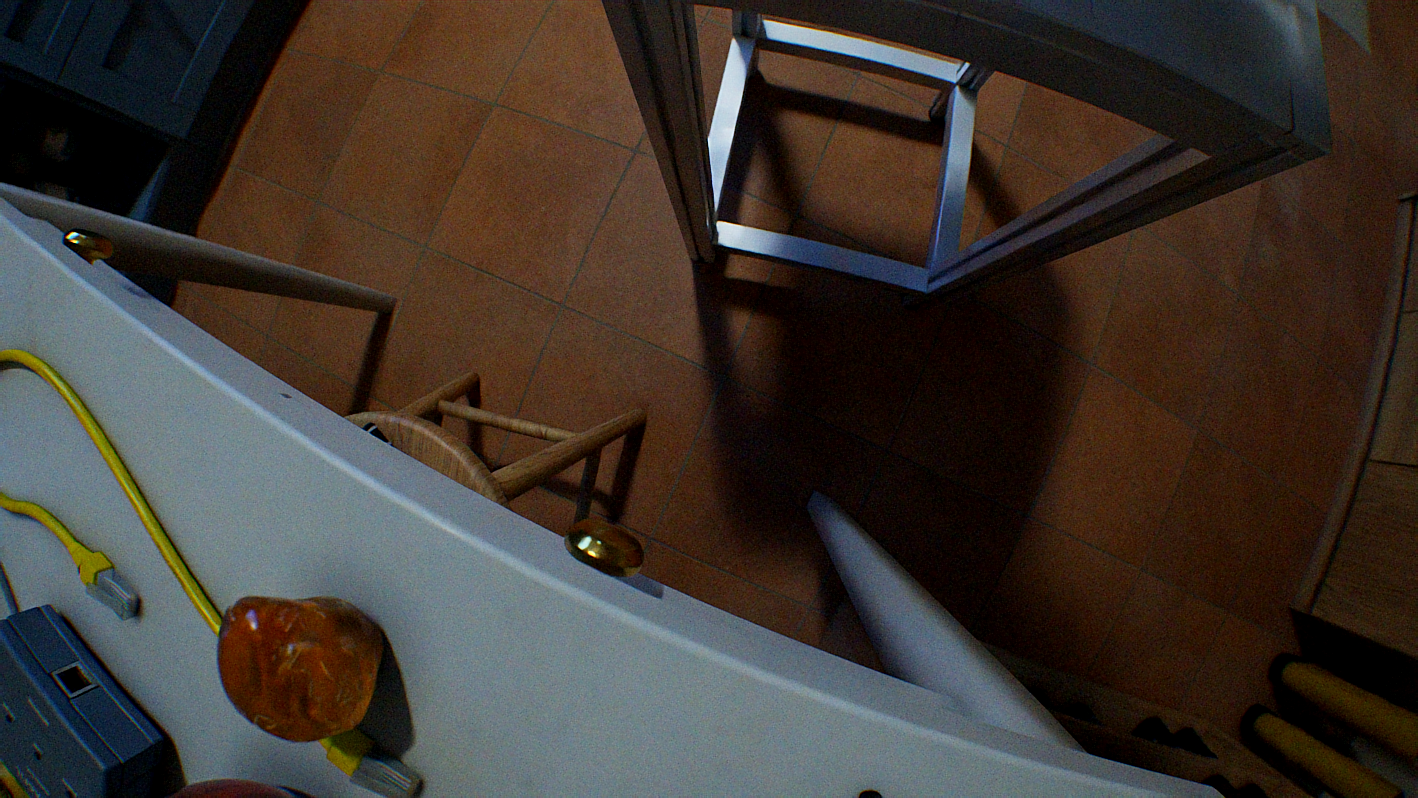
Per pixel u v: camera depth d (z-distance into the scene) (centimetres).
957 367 86.8
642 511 90.9
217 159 94.3
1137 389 84.5
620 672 14.0
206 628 15.0
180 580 14.4
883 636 38.8
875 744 13.6
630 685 14.0
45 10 44.9
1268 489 82.4
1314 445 81.2
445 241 92.0
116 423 15.1
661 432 90.3
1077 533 85.9
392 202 92.6
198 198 94.1
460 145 91.5
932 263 73.4
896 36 23.2
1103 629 85.8
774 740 13.7
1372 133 77.0
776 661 14.7
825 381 88.4
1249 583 83.1
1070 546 86.1
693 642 14.0
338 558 14.5
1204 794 13.7
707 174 54.8
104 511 15.3
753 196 88.3
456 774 14.4
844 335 88.0
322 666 11.4
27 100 70.8
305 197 94.0
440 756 14.4
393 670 14.5
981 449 86.9
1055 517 86.2
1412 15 73.3
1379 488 68.8
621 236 89.9
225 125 92.3
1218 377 83.0
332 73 93.1
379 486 14.4
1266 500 82.5
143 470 15.0
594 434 72.3
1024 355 85.9
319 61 93.3
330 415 27.4
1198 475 83.8
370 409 93.9
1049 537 86.3
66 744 12.2
